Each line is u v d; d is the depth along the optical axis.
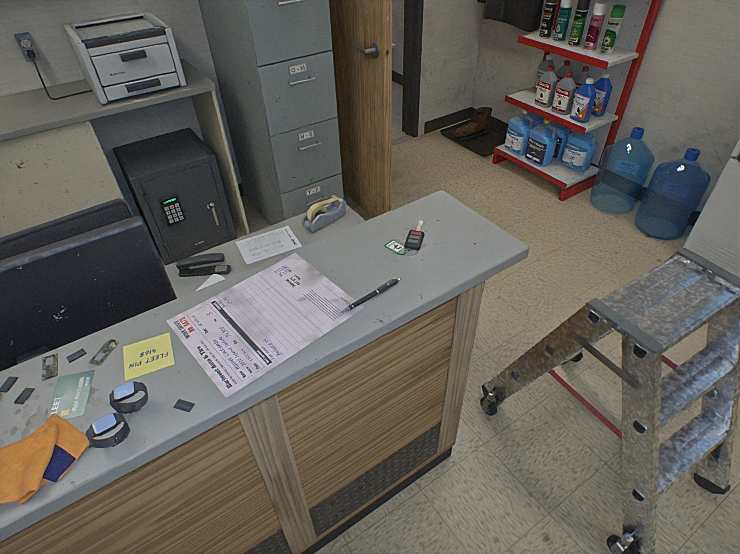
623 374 1.228
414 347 1.129
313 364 0.769
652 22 2.468
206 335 0.811
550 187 3.100
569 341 1.365
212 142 2.587
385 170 2.530
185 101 2.590
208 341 0.801
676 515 1.568
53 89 2.174
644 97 2.690
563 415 1.854
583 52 2.590
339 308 0.851
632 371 1.204
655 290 1.298
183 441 0.692
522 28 3.032
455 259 0.948
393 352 1.087
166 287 0.954
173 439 0.677
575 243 2.656
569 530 1.542
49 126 1.905
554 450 1.748
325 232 1.528
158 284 0.940
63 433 0.671
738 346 1.344
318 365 0.778
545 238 2.697
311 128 2.353
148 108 2.504
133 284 0.909
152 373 0.756
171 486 0.895
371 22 2.124
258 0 1.894
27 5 2.016
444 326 1.156
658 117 2.668
